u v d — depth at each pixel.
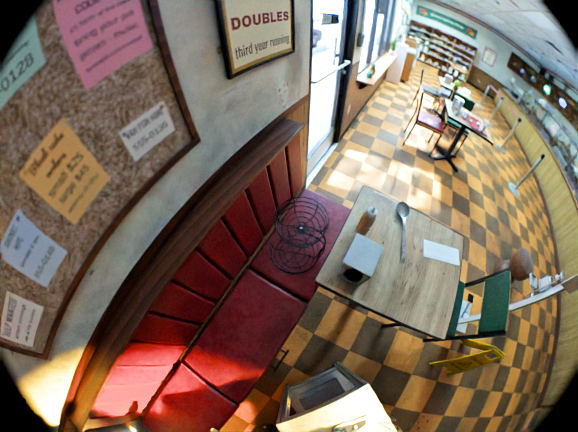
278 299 1.023
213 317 0.961
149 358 0.582
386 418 0.476
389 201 1.006
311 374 1.123
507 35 2.211
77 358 0.292
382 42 2.467
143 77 0.319
